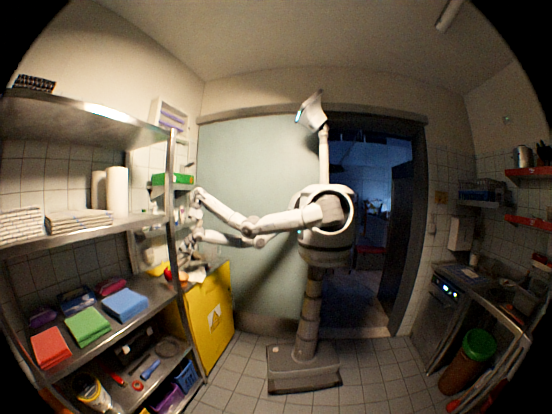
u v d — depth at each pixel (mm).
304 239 913
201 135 1521
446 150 1045
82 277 550
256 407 752
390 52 821
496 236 666
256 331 1601
